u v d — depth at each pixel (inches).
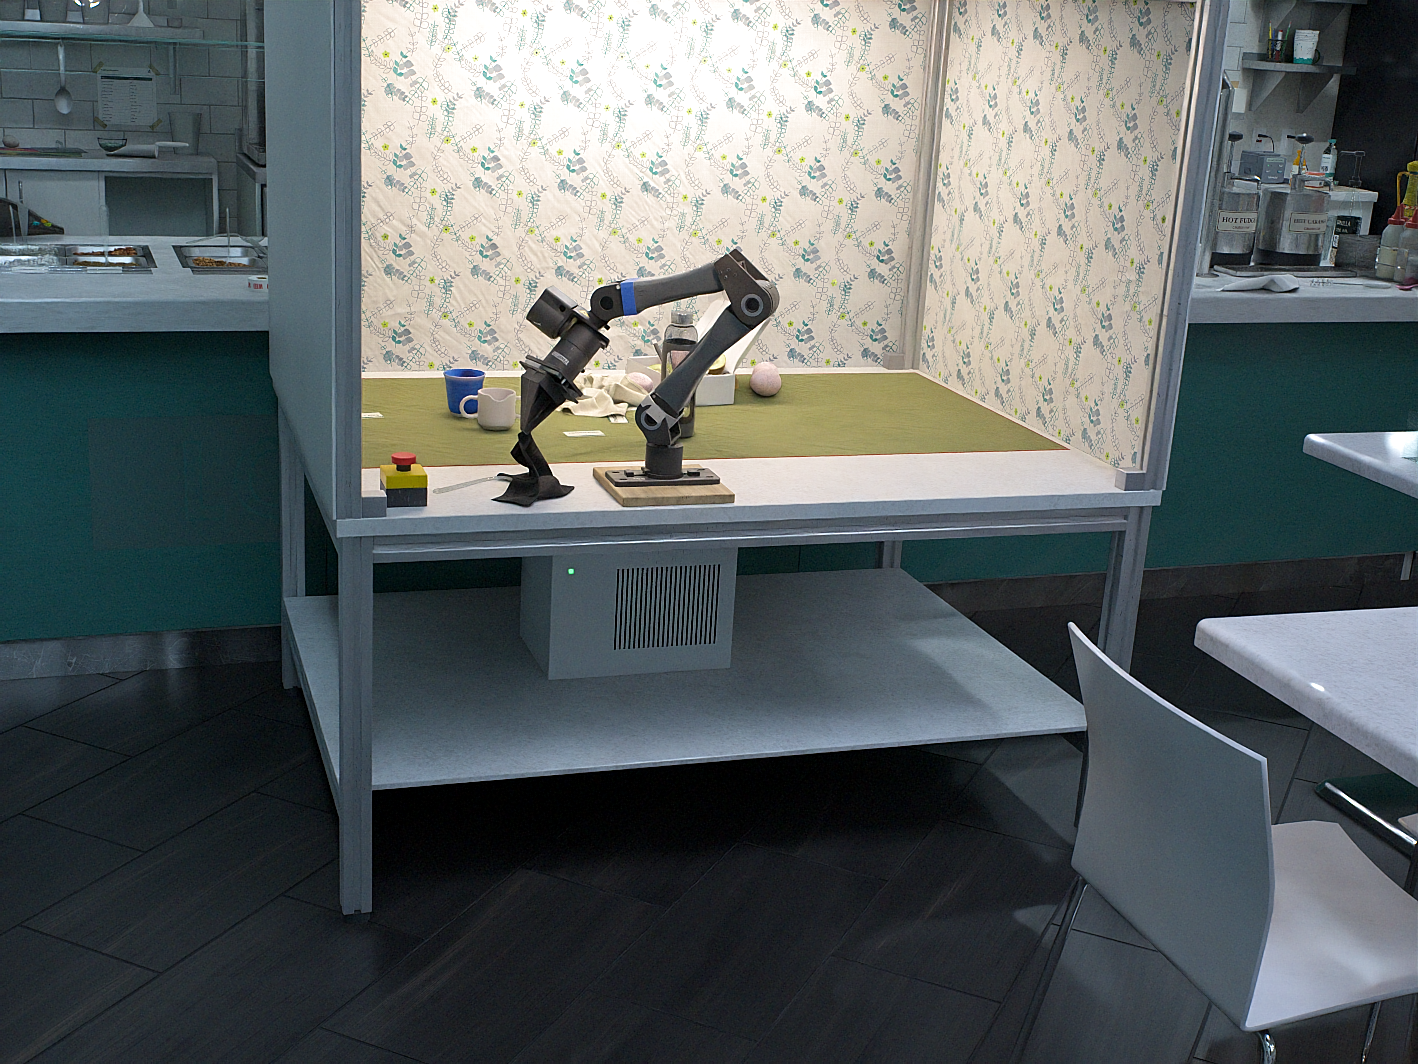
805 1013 111.59
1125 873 89.89
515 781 141.76
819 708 135.63
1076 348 139.04
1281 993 83.64
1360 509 201.80
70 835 128.69
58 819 130.97
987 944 121.18
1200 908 83.48
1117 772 89.60
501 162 149.85
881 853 133.37
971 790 145.12
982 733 132.75
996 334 151.49
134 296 145.90
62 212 240.31
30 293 144.50
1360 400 197.14
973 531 124.90
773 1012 111.49
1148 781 85.86
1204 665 176.78
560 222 152.98
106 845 127.55
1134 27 129.45
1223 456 192.95
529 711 131.81
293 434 133.76
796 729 131.44
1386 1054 110.90
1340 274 201.10
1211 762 79.37
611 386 143.37
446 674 137.92
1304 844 97.57
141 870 124.32
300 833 131.06
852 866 131.08
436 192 148.89
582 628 137.57
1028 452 137.27
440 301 151.75
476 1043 106.34
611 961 116.25
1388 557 206.42
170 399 152.59
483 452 127.54
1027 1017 99.17
